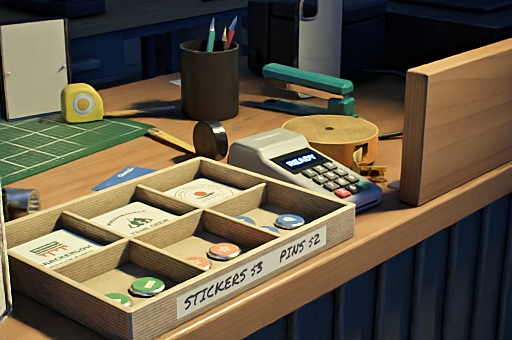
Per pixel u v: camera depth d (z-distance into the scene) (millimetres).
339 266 911
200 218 928
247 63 1579
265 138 1070
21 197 949
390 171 1124
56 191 1053
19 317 780
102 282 829
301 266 876
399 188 1027
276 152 1050
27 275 804
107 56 2665
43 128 1268
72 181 1084
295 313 908
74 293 762
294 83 1339
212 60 1280
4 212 915
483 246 1194
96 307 746
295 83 1338
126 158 1161
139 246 851
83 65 2566
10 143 1206
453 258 1137
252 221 948
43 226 908
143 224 926
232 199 959
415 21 1551
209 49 1340
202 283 777
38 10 2707
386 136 1238
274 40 1524
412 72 976
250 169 1052
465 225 1133
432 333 1137
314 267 880
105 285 823
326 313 970
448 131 1026
